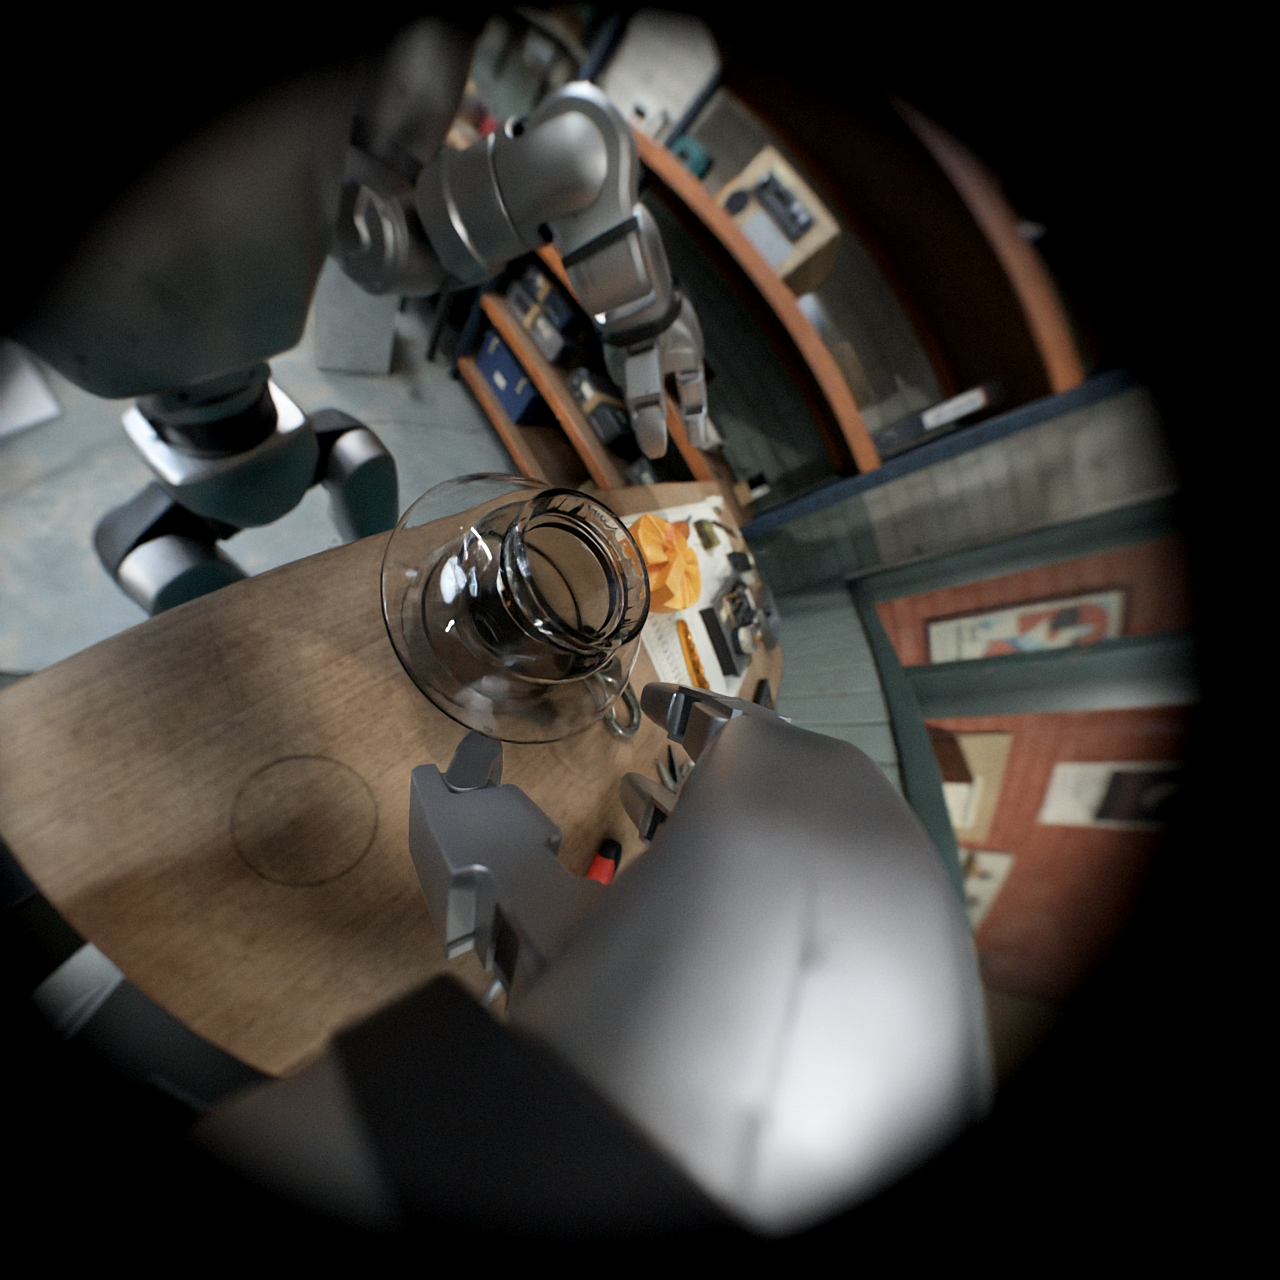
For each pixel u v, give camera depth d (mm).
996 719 575
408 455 953
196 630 74
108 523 102
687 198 312
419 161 59
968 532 507
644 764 214
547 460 1235
